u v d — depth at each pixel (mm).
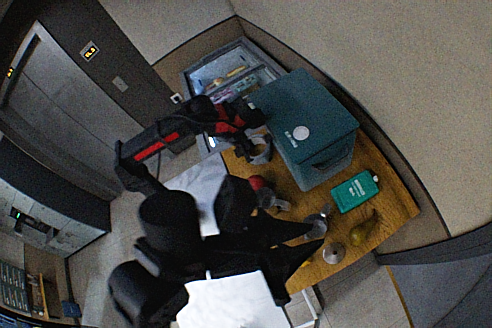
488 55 75
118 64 1244
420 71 265
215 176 850
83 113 1478
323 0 410
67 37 825
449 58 170
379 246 1003
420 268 934
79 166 1801
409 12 196
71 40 866
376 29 316
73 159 1736
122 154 422
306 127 522
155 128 432
